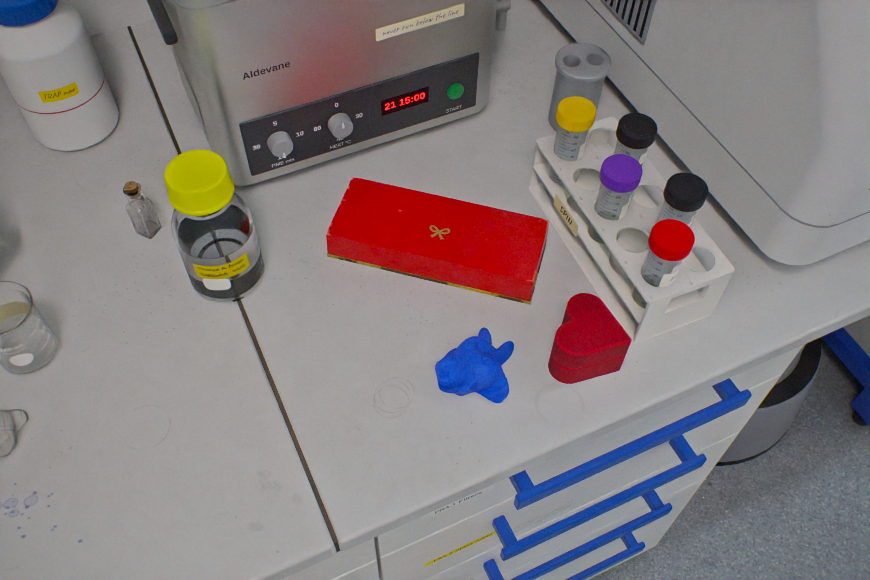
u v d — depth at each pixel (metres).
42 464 0.666
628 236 0.767
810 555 1.531
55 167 0.856
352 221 0.773
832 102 0.631
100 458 0.669
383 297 0.765
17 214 0.819
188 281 0.773
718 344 0.739
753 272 0.787
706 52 0.740
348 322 0.749
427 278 0.774
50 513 0.642
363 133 0.831
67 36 0.778
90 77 0.821
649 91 0.842
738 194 0.767
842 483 1.614
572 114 0.739
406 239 0.761
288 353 0.729
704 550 1.534
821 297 0.771
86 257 0.788
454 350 0.713
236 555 0.625
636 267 0.703
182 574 0.616
